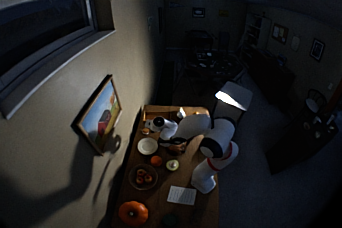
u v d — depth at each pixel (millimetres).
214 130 472
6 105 196
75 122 474
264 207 678
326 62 851
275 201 666
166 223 512
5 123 162
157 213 590
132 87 1268
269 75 2312
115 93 852
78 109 501
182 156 1007
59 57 457
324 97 871
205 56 2634
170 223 510
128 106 1162
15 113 202
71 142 430
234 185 1132
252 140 1659
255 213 666
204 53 2786
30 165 206
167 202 666
